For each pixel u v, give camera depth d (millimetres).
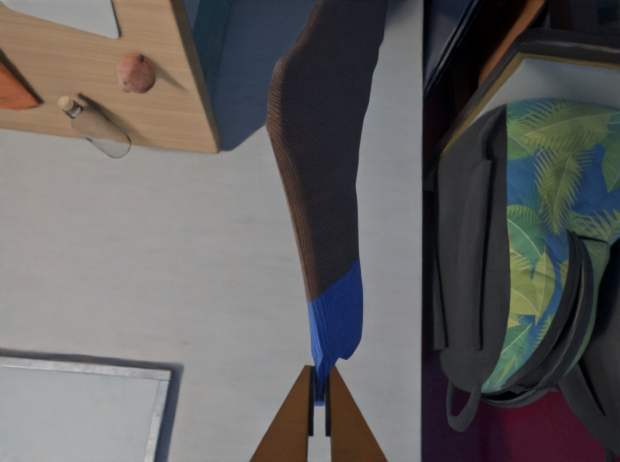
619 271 520
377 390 513
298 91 175
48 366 473
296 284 547
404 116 648
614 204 479
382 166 616
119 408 470
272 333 524
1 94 449
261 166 598
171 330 514
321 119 182
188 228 558
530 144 490
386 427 500
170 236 552
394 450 493
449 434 709
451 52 641
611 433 558
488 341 459
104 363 495
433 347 568
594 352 596
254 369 508
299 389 152
